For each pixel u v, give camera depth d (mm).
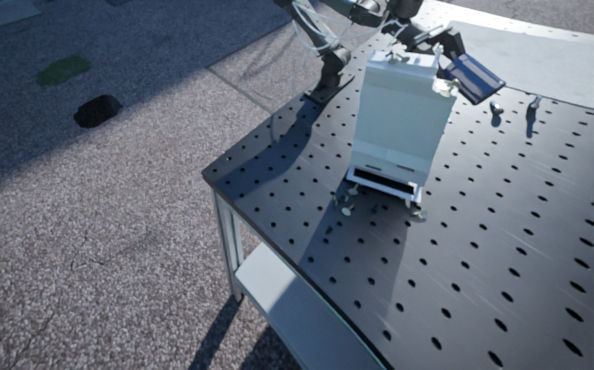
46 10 3351
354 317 653
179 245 1483
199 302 1317
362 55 1288
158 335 1256
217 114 2087
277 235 772
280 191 856
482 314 666
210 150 1871
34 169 1851
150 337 1255
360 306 672
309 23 1047
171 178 1747
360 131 791
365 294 679
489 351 637
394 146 774
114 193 1702
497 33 1347
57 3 3465
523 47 1268
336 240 758
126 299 1345
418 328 645
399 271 708
